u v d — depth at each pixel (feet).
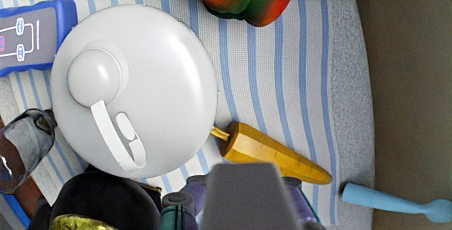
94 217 0.423
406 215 0.970
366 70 0.734
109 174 0.531
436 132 0.676
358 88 0.748
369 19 0.889
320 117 0.762
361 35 0.694
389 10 0.737
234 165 0.176
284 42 0.668
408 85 0.782
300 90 0.723
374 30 0.886
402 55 0.763
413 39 0.669
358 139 0.815
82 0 0.553
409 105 0.809
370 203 0.771
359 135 0.810
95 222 0.413
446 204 0.605
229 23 0.638
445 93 0.588
